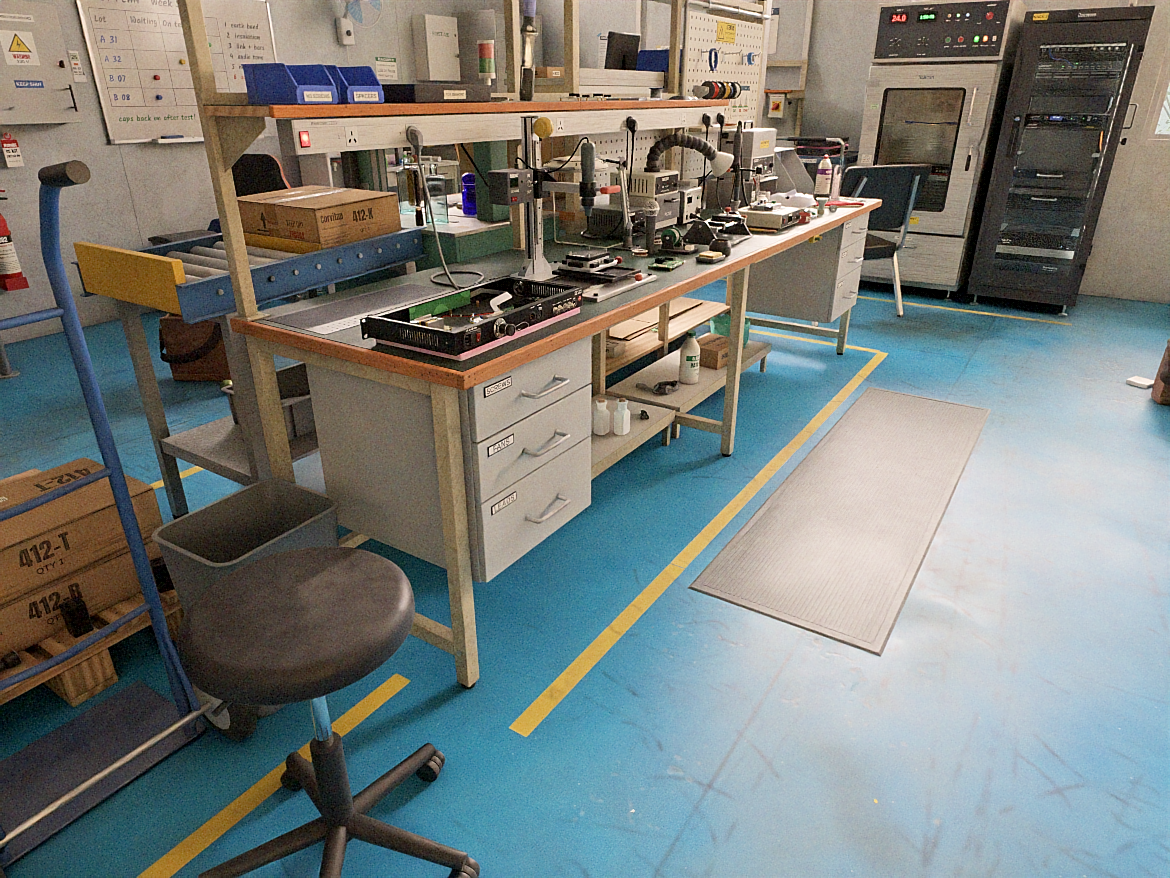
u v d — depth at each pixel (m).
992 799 1.471
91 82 4.213
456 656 1.714
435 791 1.488
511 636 1.913
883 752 1.576
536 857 1.359
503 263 2.271
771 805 1.459
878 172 4.106
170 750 1.570
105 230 4.442
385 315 1.557
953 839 1.392
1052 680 1.770
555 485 1.786
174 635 1.882
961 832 1.406
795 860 1.354
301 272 2.070
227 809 1.450
